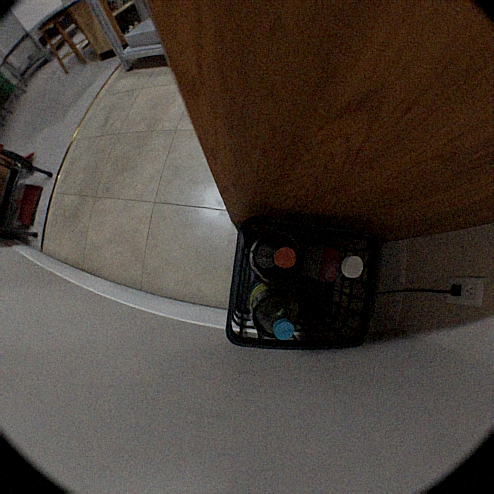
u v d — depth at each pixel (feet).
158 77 2.452
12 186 2.158
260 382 0.733
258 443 0.338
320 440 0.327
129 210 2.026
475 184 0.346
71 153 2.209
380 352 0.959
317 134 0.437
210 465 0.227
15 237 1.883
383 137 0.368
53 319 0.684
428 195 0.573
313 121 0.390
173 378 0.655
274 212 1.340
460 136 0.226
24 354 0.292
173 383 0.617
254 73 0.279
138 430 0.292
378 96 0.255
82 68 2.794
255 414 0.495
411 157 0.397
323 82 0.269
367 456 0.194
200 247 1.957
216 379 0.721
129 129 2.242
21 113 2.729
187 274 1.907
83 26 1.466
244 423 0.439
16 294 0.635
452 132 0.233
